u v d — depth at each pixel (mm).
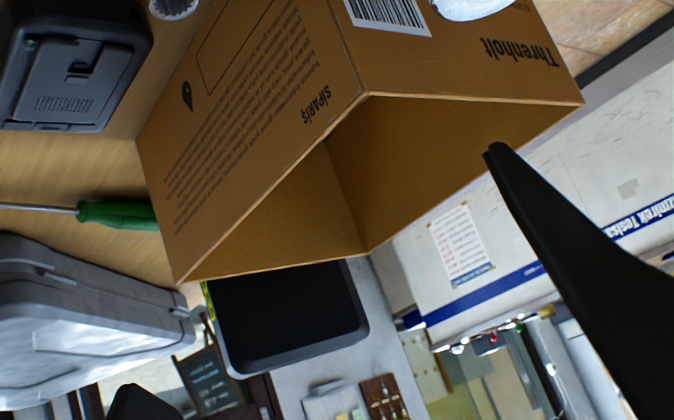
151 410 103
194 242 454
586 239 60
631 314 52
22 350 671
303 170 610
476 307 3456
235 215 405
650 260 2781
